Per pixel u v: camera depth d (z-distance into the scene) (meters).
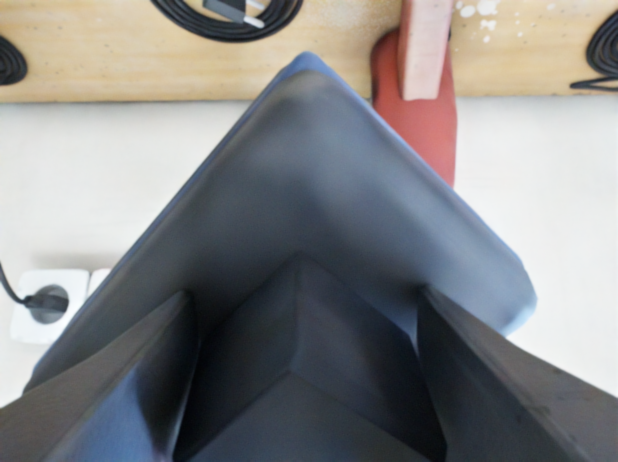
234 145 0.080
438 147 0.393
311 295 0.073
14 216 0.516
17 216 0.516
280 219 0.080
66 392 0.052
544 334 0.463
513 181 0.514
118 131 0.545
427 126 0.394
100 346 0.093
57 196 0.522
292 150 0.074
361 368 0.068
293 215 0.080
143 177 0.527
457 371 0.068
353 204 0.079
